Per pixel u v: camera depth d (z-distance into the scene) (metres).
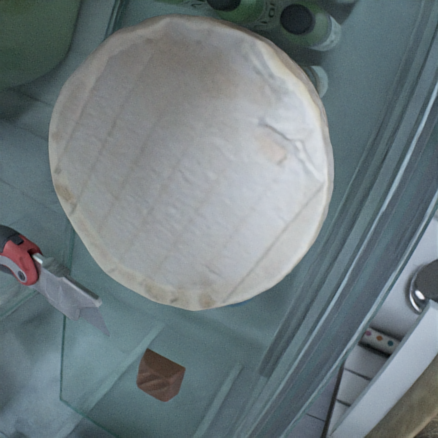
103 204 0.195
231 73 0.152
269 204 0.166
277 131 0.153
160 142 0.173
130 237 0.196
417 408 0.497
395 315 0.881
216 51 0.151
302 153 0.153
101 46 0.164
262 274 0.177
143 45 0.160
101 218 0.198
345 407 0.729
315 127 0.147
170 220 0.184
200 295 0.192
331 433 0.655
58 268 0.247
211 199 0.174
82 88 0.175
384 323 0.897
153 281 0.200
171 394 0.249
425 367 0.549
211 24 0.145
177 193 0.179
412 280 0.795
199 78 0.157
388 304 0.878
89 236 0.204
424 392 0.505
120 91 0.170
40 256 0.249
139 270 0.201
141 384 0.253
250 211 0.170
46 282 0.251
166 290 0.198
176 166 0.175
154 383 0.246
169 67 0.159
